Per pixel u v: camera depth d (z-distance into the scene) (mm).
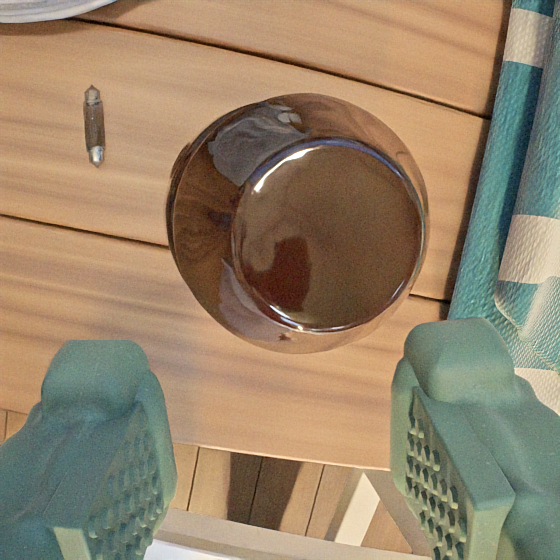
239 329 201
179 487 878
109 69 256
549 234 248
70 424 94
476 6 276
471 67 280
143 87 259
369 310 182
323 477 911
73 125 257
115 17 252
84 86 255
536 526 69
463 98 282
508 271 261
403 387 101
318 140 171
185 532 388
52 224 272
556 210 247
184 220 194
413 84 278
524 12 265
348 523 698
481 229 278
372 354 296
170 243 237
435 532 87
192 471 877
